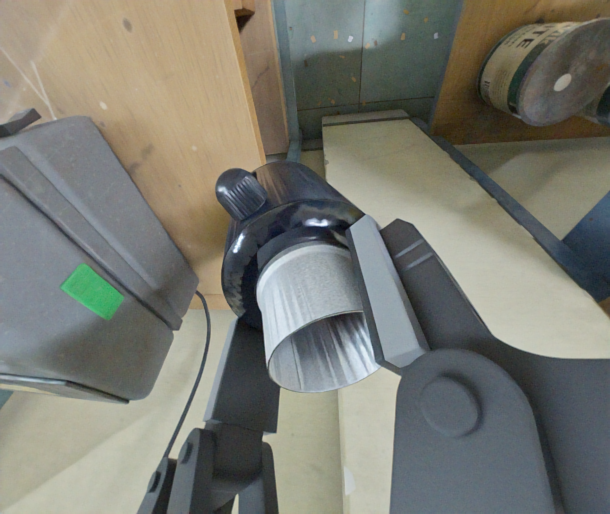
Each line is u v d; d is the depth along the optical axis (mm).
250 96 154
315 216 58
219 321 368
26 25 119
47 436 274
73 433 274
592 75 382
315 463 229
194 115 154
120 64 133
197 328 364
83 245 146
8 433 281
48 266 122
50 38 123
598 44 351
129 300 178
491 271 272
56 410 296
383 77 713
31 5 113
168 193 204
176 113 153
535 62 382
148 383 192
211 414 58
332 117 793
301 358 65
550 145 651
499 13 447
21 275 109
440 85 576
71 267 135
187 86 141
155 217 211
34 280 115
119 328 167
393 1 579
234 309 74
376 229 51
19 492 235
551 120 442
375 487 157
